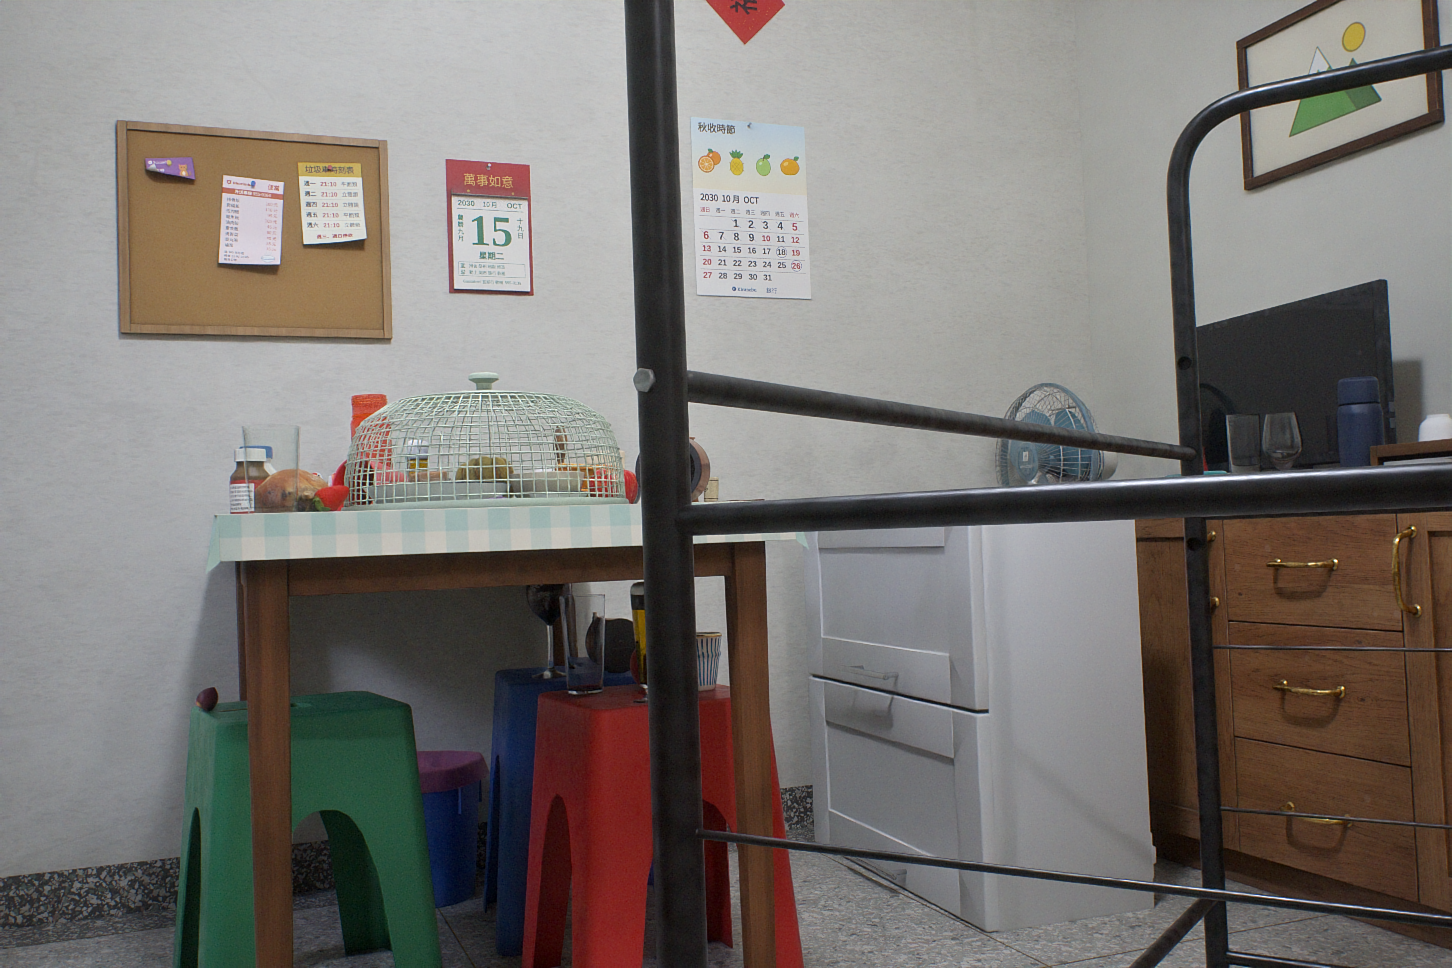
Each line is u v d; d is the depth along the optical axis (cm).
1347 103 267.1
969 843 228.8
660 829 72.7
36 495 255.1
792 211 317.9
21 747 251.8
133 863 257.7
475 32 291.9
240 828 187.2
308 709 200.5
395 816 198.4
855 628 273.6
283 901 156.7
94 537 258.4
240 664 257.9
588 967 182.9
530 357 292.6
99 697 257.2
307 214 275.4
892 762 258.4
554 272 295.6
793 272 317.1
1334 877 224.0
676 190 74.6
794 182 318.5
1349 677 220.2
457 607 283.7
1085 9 348.1
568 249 297.1
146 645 260.8
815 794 294.5
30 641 253.3
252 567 157.0
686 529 72.9
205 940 185.2
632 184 74.7
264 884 156.0
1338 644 222.3
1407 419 256.2
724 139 312.3
